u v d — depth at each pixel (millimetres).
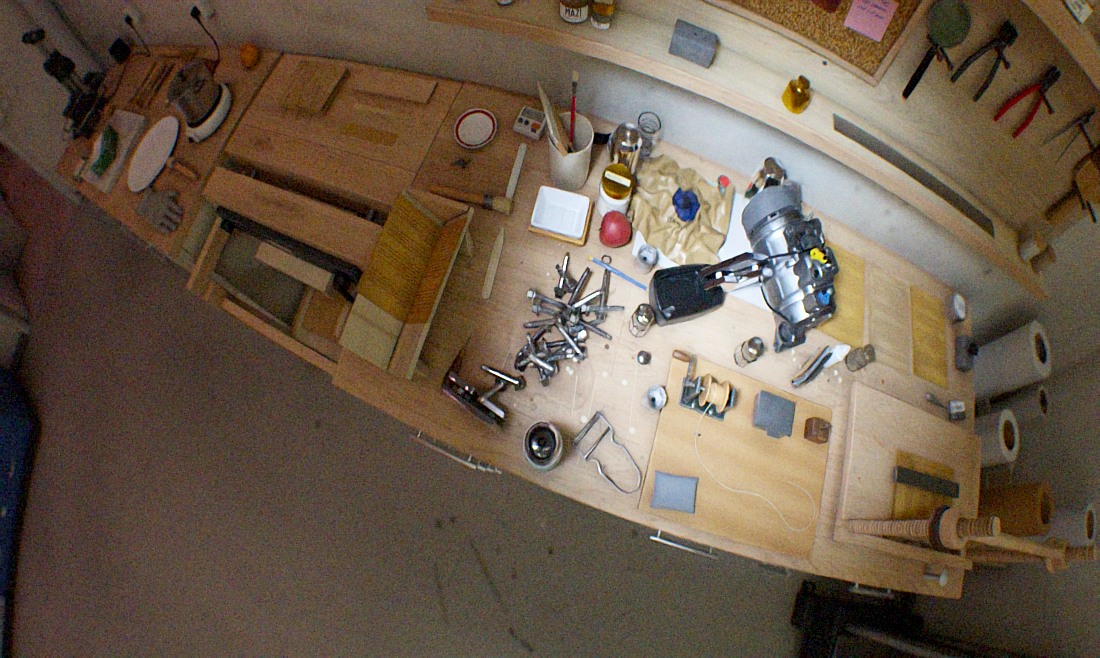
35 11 1078
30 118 1348
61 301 1760
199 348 1710
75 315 1732
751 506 719
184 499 1476
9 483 1133
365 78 1033
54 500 1342
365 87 1022
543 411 789
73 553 1270
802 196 937
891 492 692
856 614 1184
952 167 618
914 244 860
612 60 683
